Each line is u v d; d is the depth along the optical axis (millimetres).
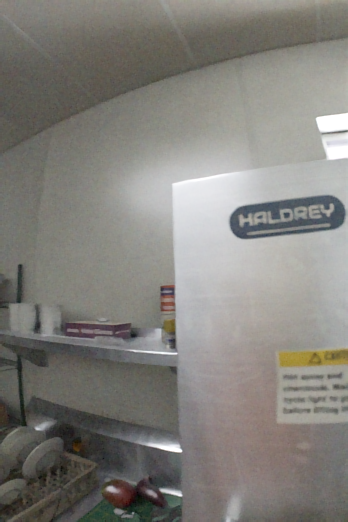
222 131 1104
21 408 1263
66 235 1354
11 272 1506
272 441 247
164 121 1230
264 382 263
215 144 1106
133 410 1059
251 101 1073
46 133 1599
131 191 1233
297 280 268
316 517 208
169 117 1223
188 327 305
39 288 1380
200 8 871
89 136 1417
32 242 1461
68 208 1381
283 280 273
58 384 1237
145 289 1125
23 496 693
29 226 1496
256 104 1062
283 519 221
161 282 1102
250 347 275
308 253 267
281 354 261
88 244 1283
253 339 275
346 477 208
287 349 260
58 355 1261
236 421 266
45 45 979
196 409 285
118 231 1224
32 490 787
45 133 1604
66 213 1380
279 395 254
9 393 1384
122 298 1161
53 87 1257
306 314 259
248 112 1068
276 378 259
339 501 204
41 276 1386
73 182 1400
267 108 1040
